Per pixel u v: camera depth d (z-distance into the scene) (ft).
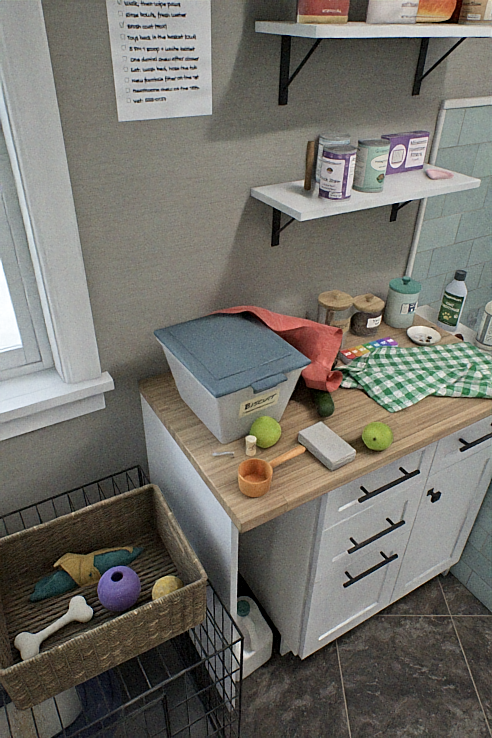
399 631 5.917
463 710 5.267
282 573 5.025
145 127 3.619
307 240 4.859
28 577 3.948
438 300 6.336
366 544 4.508
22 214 3.704
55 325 3.968
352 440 4.081
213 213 4.219
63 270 3.776
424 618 6.049
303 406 4.410
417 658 5.676
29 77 3.096
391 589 5.608
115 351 4.391
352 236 5.125
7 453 4.346
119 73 3.363
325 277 5.214
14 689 3.073
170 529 3.952
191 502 4.299
